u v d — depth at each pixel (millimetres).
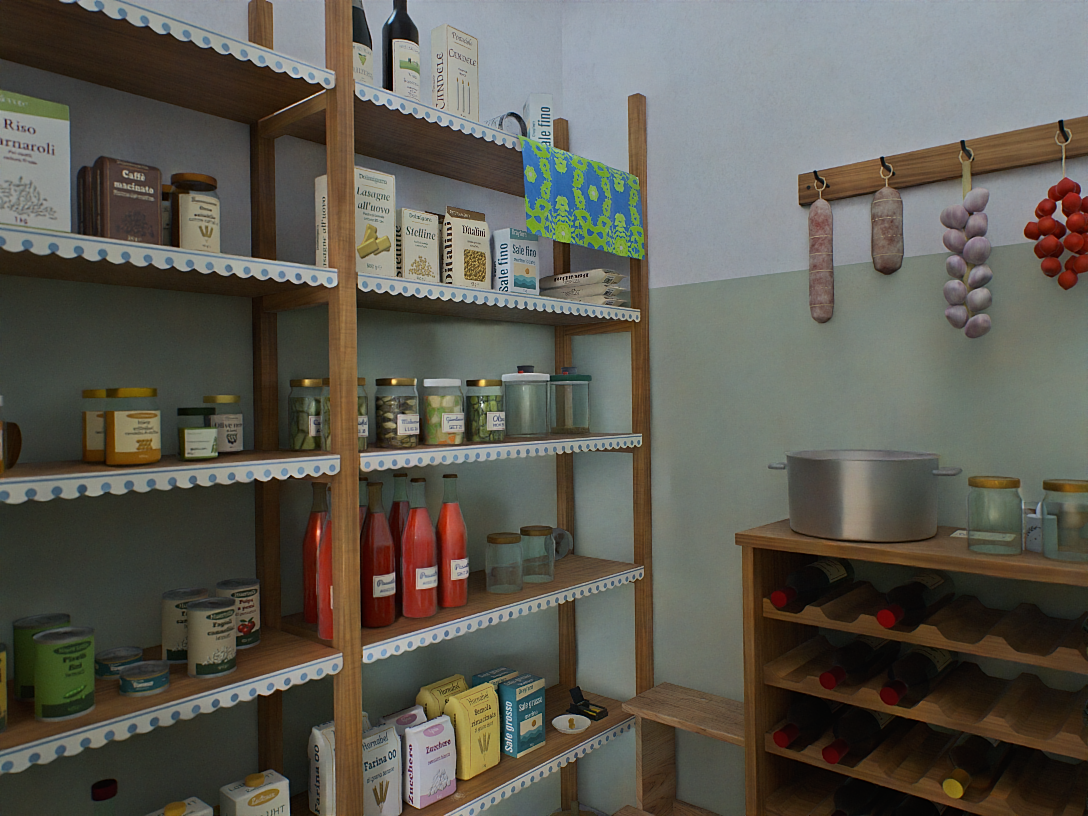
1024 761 1469
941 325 1647
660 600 2104
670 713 1856
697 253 2022
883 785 1458
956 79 1624
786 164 1864
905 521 1460
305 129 1607
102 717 1105
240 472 1245
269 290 1478
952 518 1637
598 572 1989
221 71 1322
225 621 1274
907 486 1458
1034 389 1539
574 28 2277
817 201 1735
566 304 1844
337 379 1389
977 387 1604
